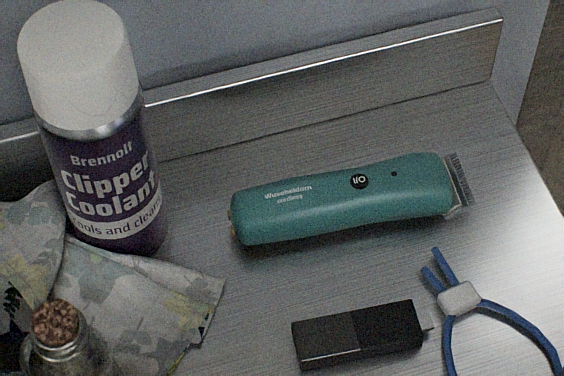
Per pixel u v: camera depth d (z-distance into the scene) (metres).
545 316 0.691
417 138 0.780
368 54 0.740
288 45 0.769
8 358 0.607
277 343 0.682
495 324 0.688
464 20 0.755
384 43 0.742
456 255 0.720
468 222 0.736
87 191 0.636
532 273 0.711
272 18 0.740
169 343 0.679
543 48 0.869
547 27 0.847
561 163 1.821
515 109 0.935
